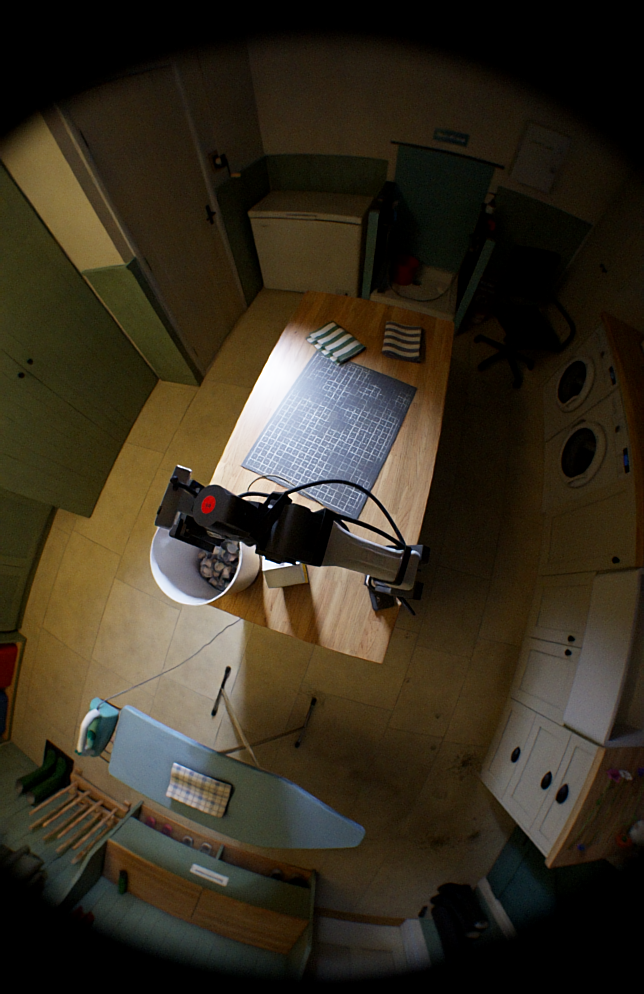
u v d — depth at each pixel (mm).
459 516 1848
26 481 1361
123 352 1799
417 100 930
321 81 927
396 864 1196
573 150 808
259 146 1463
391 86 879
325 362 1134
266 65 831
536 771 929
